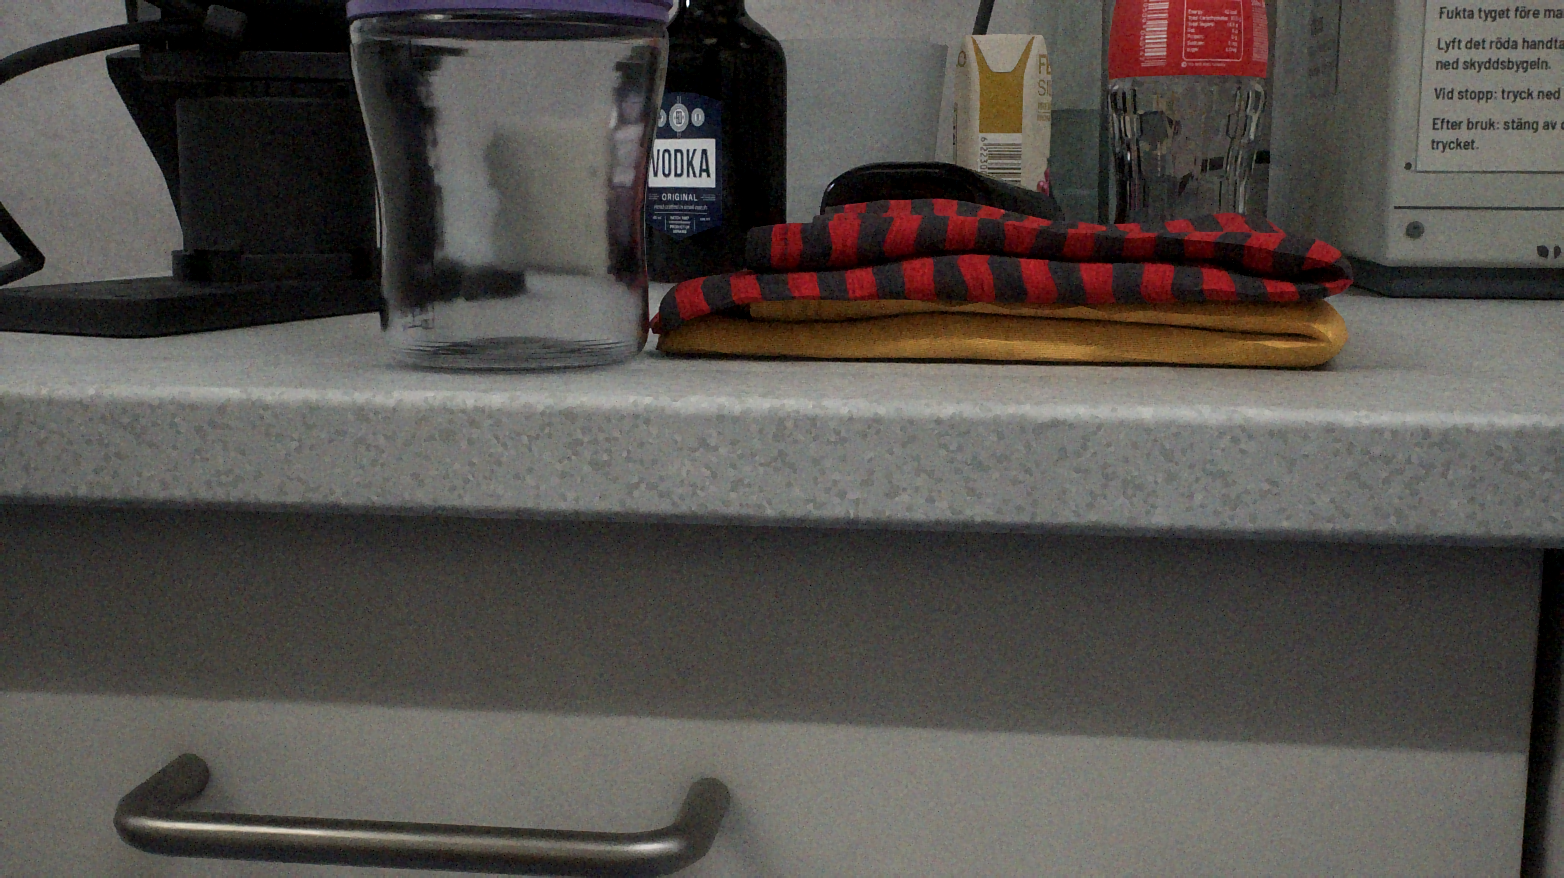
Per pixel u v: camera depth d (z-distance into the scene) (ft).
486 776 1.335
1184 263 1.347
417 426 1.208
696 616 1.294
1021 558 1.257
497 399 1.201
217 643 1.344
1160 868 1.281
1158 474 1.150
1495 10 2.025
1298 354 1.339
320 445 1.218
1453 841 1.252
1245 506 1.147
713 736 1.307
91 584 1.349
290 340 1.554
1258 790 1.263
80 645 1.359
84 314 1.576
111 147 3.300
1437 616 1.228
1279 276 1.385
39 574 1.353
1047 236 1.344
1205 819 1.271
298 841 1.213
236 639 1.342
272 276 1.776
